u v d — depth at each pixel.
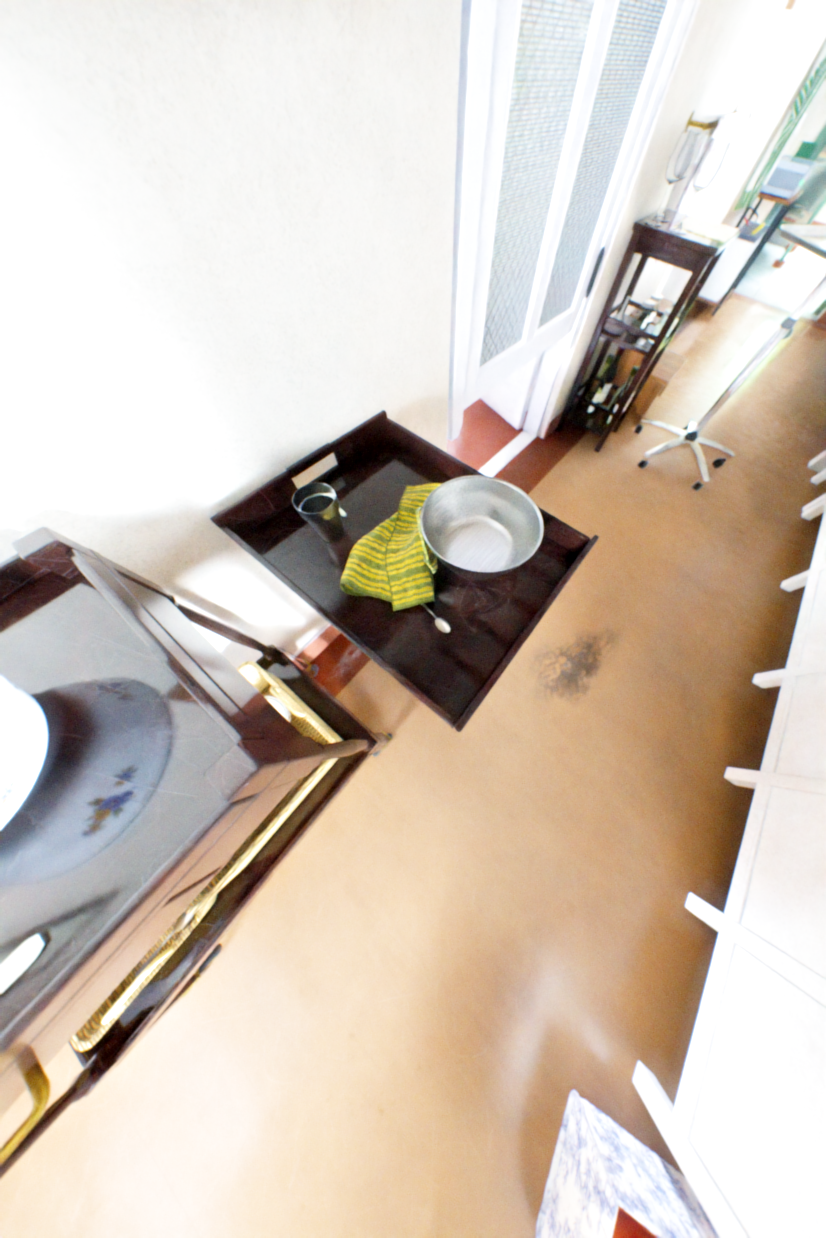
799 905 0.656
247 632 0.743
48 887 0.233
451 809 0.913
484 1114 0.662
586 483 1.593
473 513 0.576
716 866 0.898
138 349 0.333
